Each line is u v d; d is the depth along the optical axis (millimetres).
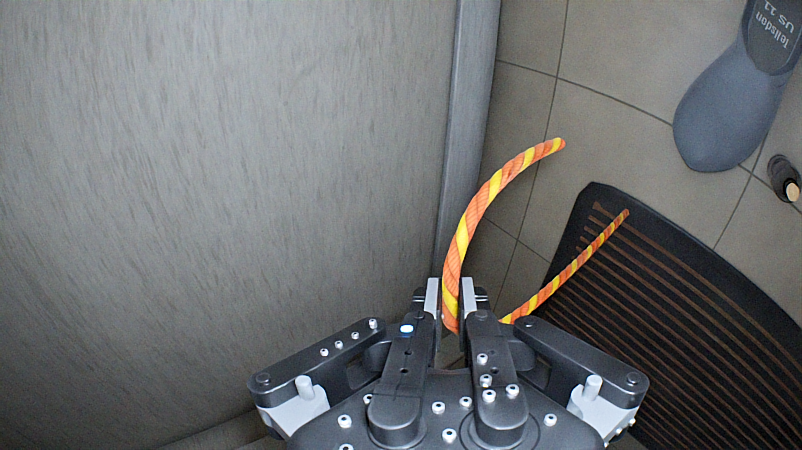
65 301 234
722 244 268
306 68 324
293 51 303
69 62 145
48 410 226
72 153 191
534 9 374
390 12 341
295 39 296
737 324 255
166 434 449
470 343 100
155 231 300
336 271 528
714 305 288
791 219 170
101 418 322
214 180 325
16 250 161
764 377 207
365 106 400
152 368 372
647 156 333
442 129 505
